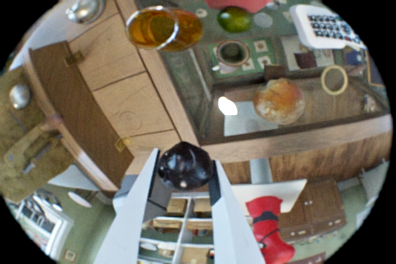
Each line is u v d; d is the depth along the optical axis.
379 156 1.273
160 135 0.425
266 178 0.813
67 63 0.294
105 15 0.245
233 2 0.155
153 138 0.436
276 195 0.697
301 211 1.384
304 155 1.506
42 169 0.249
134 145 0.464
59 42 0.261
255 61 0.728
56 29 0.258
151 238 1.946
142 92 0.356
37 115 0.257
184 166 0.081
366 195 1.210
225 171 1.813
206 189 2.087
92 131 0.362
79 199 1.649
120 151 0.439
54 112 0.262
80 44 0.292
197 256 1.395
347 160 1.442
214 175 0.097
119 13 0.243
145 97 0.363
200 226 1.677
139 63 0.314
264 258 0.439
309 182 1.682
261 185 0.660
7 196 0.135
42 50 0.219
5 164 0.150
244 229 0.063
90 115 0.363
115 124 0.427
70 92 0.310
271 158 1.598
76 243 1.771
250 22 0.184
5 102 0.170
